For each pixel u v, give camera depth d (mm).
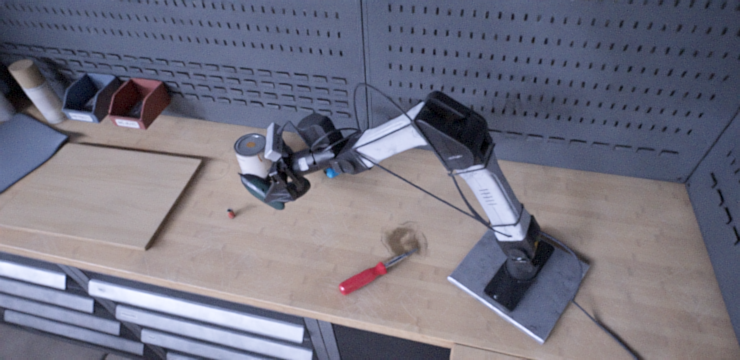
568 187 1111
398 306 909
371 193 1127
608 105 988
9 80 1447
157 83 1274
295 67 1122
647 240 992
